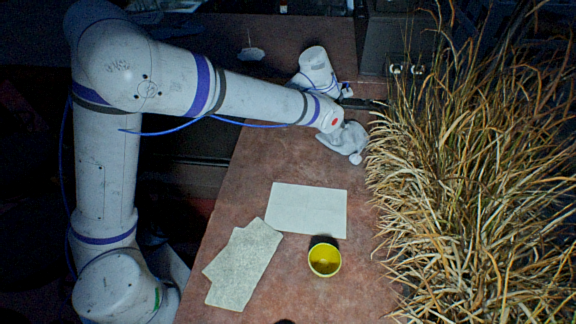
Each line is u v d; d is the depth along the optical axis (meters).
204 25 1.631
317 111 0.799
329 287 0.834
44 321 1.565
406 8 1.057
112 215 0.707
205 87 0.504
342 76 1.232
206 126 1.888
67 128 2.068
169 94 0.464
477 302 0.663
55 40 1.514
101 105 0.543
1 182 1.254
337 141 1.258
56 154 1.410
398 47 1.124
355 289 0.830
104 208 0.683
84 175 0.628
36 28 1.627
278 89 0.679
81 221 0.706
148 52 0.425
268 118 0.695
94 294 0.658
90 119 0.556
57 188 1.592
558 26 0.718
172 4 2.881
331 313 0.786
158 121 1.905
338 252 0.835
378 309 0.792
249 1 5.096
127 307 0.671
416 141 0.910
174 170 2.083
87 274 0.691
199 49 1.423
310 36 1.514
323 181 1.110
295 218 0.996
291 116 0.733
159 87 0.446
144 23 1.657
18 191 1.297
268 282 0.846
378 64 1.188
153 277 0.793
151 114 1.862
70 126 2.047
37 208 1.146
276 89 0.672
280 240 0.929
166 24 1.647
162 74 0.443
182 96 0.482
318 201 1.045
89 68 0.415
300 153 1.217
